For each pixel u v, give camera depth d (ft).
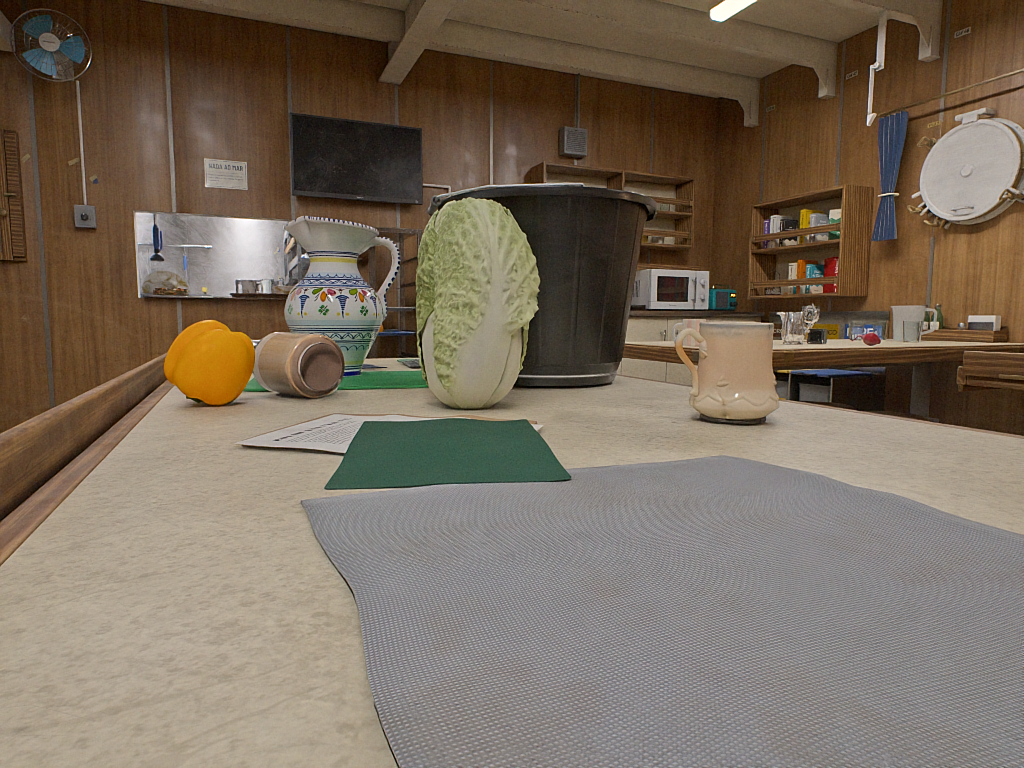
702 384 2.059
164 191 11.142
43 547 0.921
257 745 0.498
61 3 10.335
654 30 10.755
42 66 9.812
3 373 10.516
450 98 12.895
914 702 0.551
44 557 0.883
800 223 12.549
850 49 12.010
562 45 12.238
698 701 0.549
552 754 0.480
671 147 14.996
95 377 11.017
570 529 0.999
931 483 1.306
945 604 0.742
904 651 0.637
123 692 0.567
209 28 11.163
